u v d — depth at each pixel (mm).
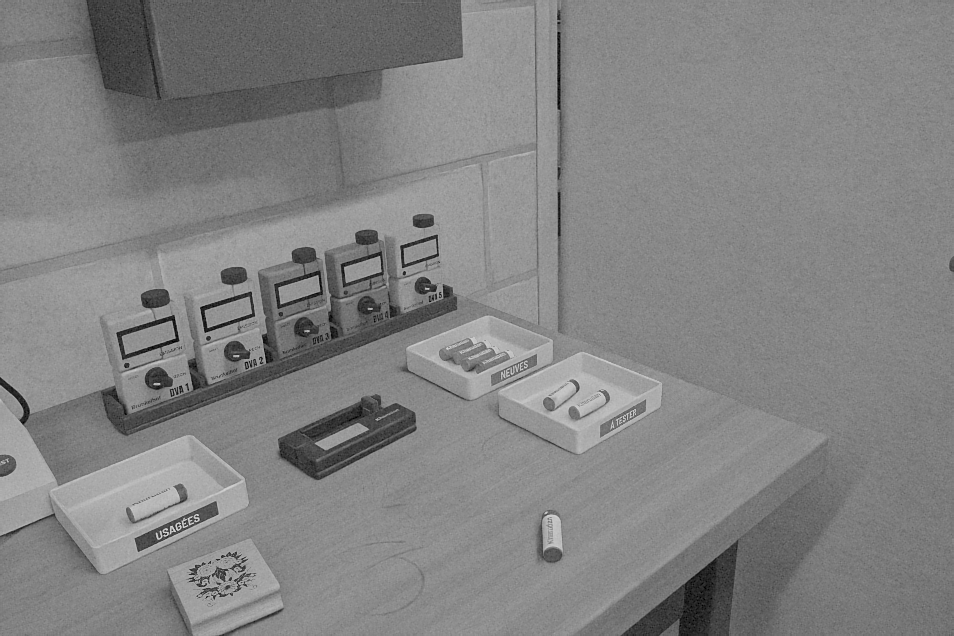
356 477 779
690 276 1246
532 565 659
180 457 805
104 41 836
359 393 927
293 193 1066
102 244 924
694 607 905
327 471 780
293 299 965
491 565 661
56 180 875
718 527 703
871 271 1022
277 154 1036
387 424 821
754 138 1098
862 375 1070
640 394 888
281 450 812
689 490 740
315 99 1051
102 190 909
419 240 1068
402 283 1069
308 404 909
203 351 909
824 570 1202
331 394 927
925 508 1053
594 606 616
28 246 874
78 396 953
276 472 791
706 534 691
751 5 1049
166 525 690
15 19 812
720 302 1215
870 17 940
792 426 830
